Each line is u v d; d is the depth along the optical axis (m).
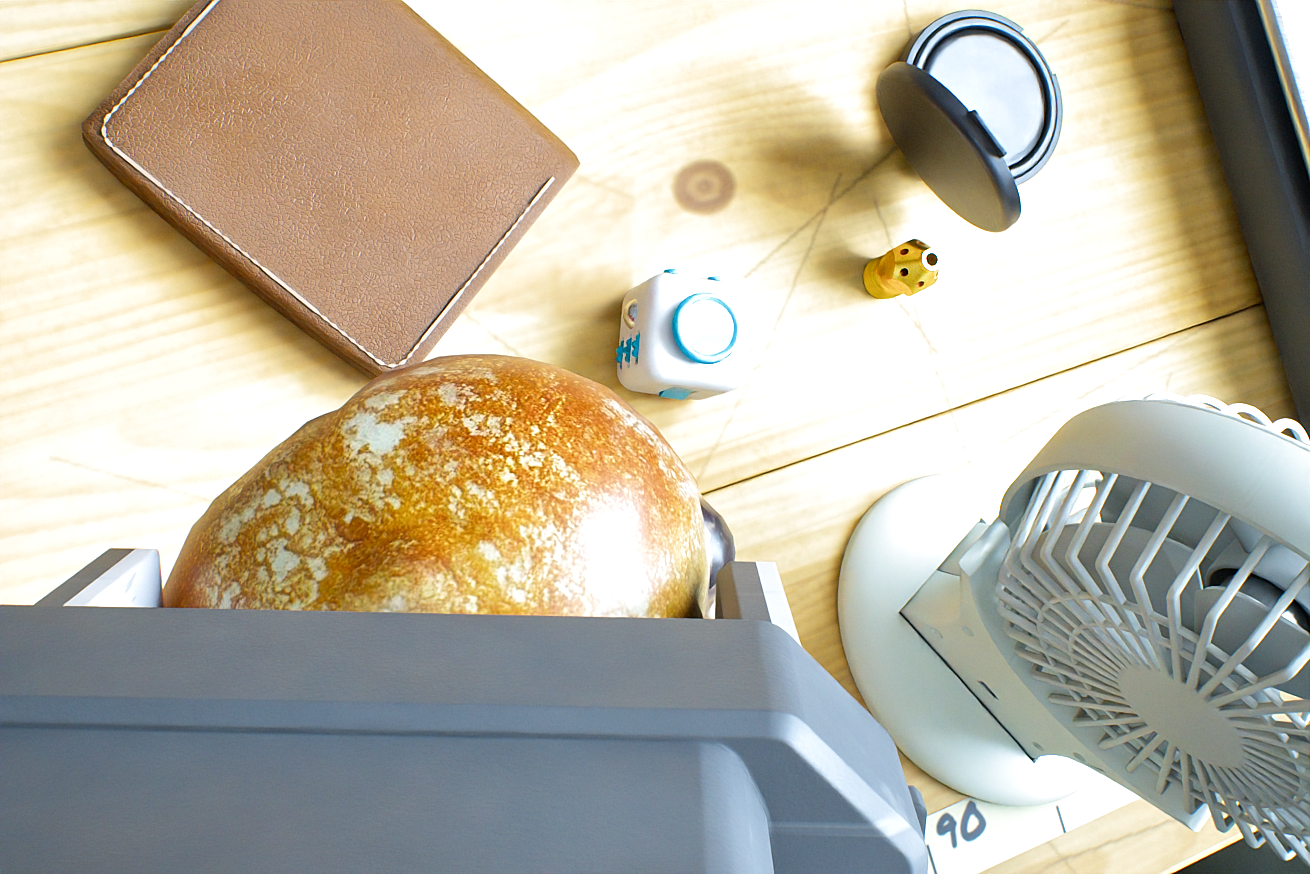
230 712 0.151
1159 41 0.554
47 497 0.414
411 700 0.152
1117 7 0.549
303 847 0.131
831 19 0.508
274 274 0.421
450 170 0.441
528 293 0.465
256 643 0.164
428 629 0.168
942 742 0.484
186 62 0.418
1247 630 0.353
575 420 0.231
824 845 0.154
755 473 0.486
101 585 0.214
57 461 0.416
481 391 0.233
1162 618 0.360
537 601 0.215
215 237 0.417
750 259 0.491
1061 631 0.407
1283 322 0.540
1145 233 0.544
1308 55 0.509
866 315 0.503
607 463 0.229
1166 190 0.549
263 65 0.425
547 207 0.469
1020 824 0.506
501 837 0.133
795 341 0.494
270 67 0.426
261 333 0.437
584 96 0.476
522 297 0.464
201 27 0.421
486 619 0.171
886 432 0.506
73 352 0.419
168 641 0.163
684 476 0.244
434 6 0.462
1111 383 0.534
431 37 0.443
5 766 0.143
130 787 0.140
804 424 0.492
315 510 0.225
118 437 0.421
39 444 0.414
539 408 0.231
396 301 0.432
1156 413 0.372
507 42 0.469
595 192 0.475
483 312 0.459
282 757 0.146
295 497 0.228
